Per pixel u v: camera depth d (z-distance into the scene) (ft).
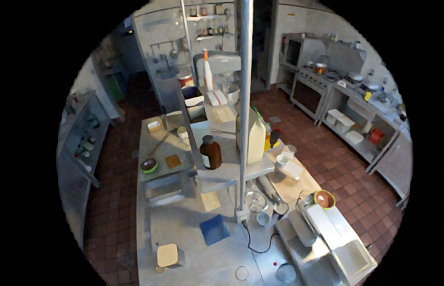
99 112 9.813
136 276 4.732
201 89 3.620
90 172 7.028
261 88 13.881
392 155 5.900
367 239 5.286
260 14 16.940
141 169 3.854
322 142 8.971
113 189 7.128
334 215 3.167
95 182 7.053
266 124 5.215
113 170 7.932
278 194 3.492
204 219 3.218
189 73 3.235
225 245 2.872
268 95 12.958
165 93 8.934
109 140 9.659
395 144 5.636
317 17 9.120
